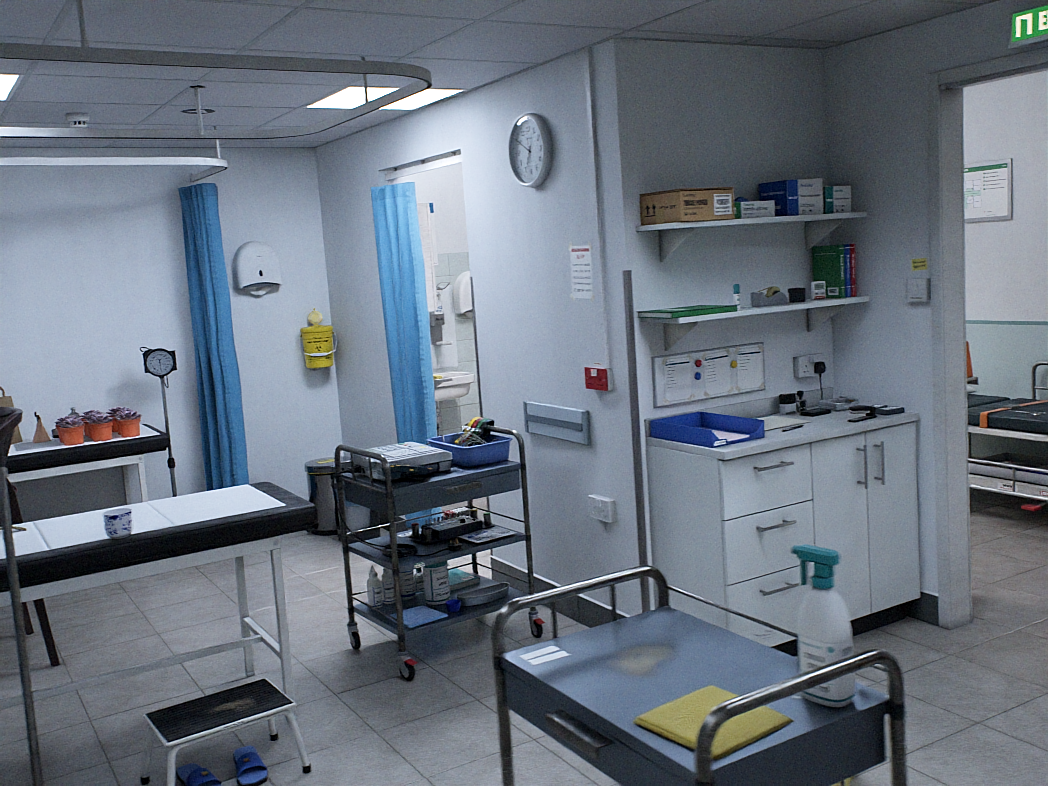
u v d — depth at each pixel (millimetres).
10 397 5626
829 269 4244
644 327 3925
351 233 6147
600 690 1846
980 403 5746
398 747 3422
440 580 4250
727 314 3831
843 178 4296
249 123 5281
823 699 1726
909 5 3604
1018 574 4711
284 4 2997
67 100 4329
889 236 4134
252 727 3655
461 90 4680
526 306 4517
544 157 4181
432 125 5077
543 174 4225
